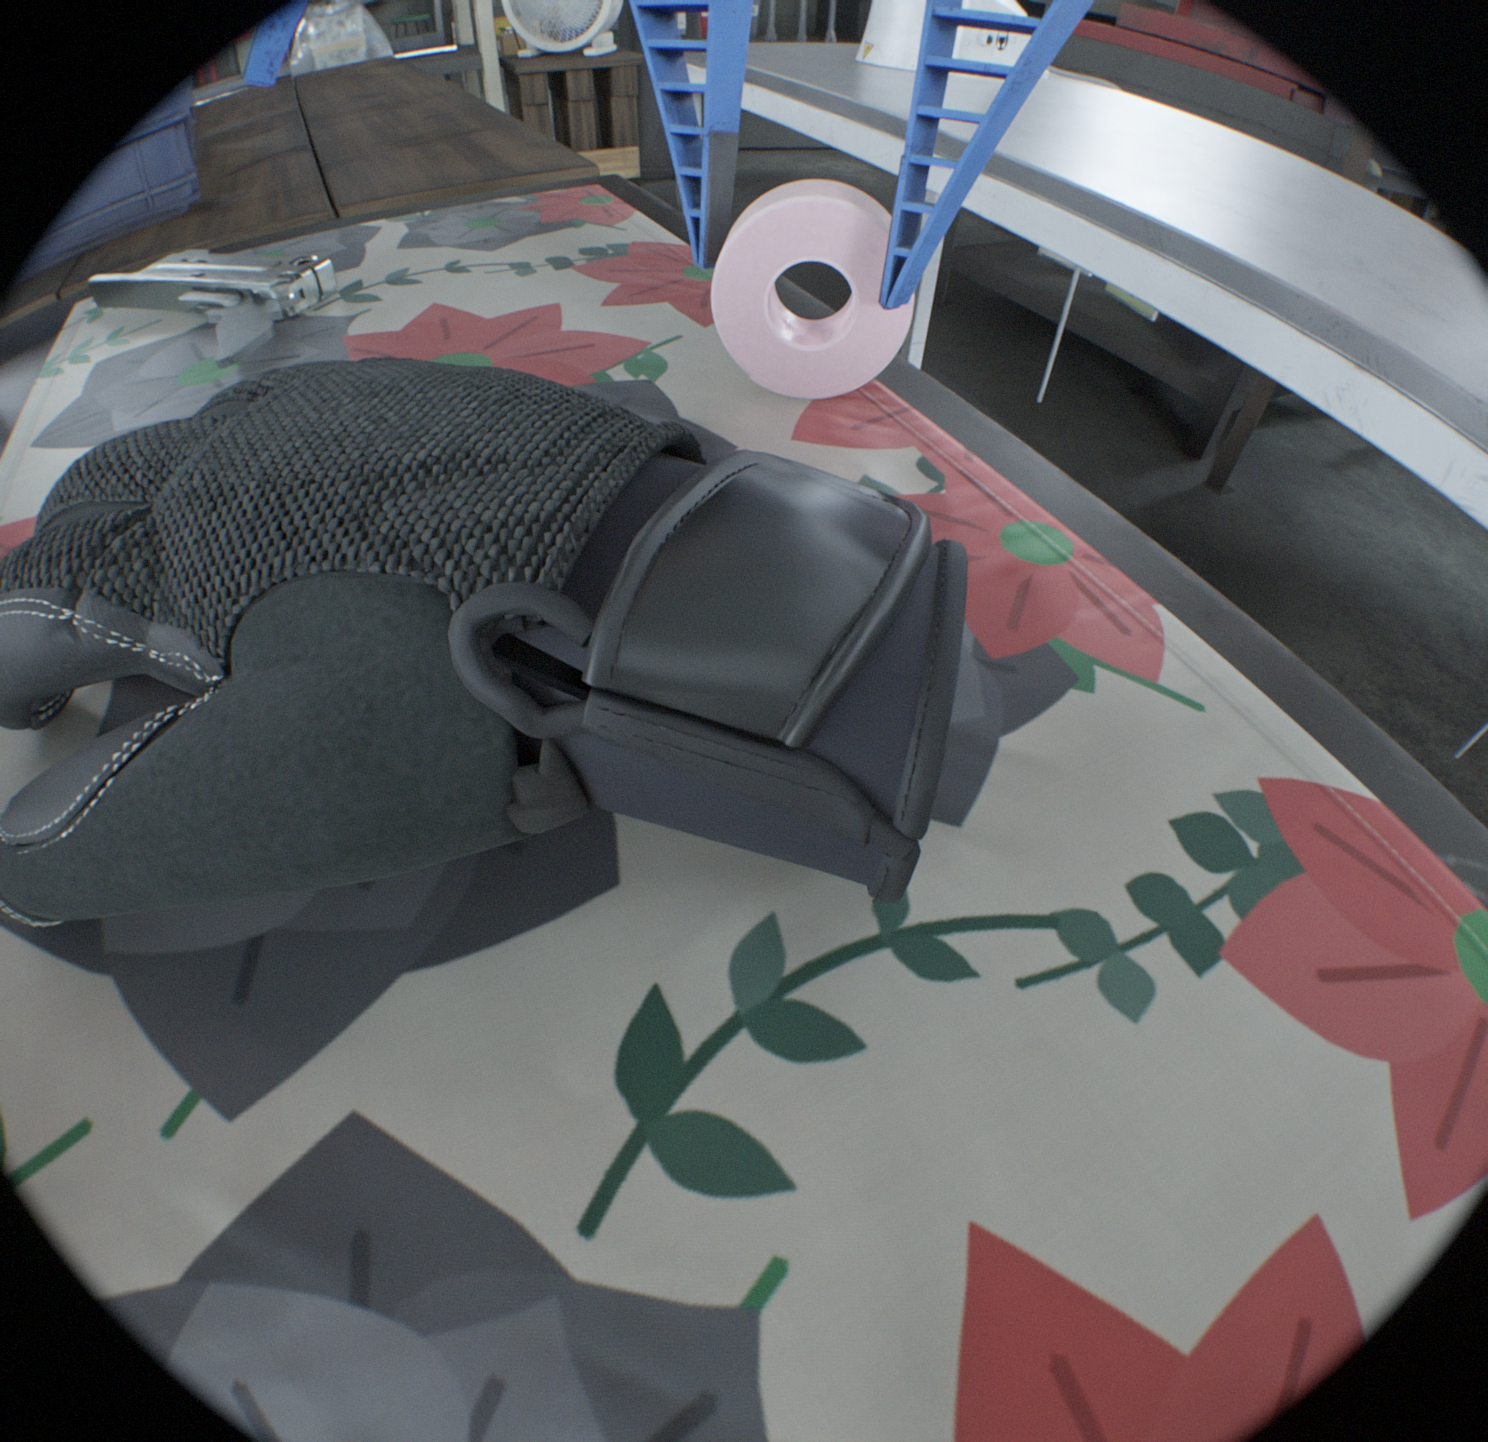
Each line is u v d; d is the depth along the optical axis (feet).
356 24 5.714
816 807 0.363
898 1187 0.375
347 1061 0.406
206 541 0.371
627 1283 0.344
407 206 1.478
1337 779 0.552
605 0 6.350
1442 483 0.888
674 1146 0.386
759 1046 0.421
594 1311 0.336
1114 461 4.730
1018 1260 0.353
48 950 0.434
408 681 0.341
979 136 0.610
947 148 1.552
